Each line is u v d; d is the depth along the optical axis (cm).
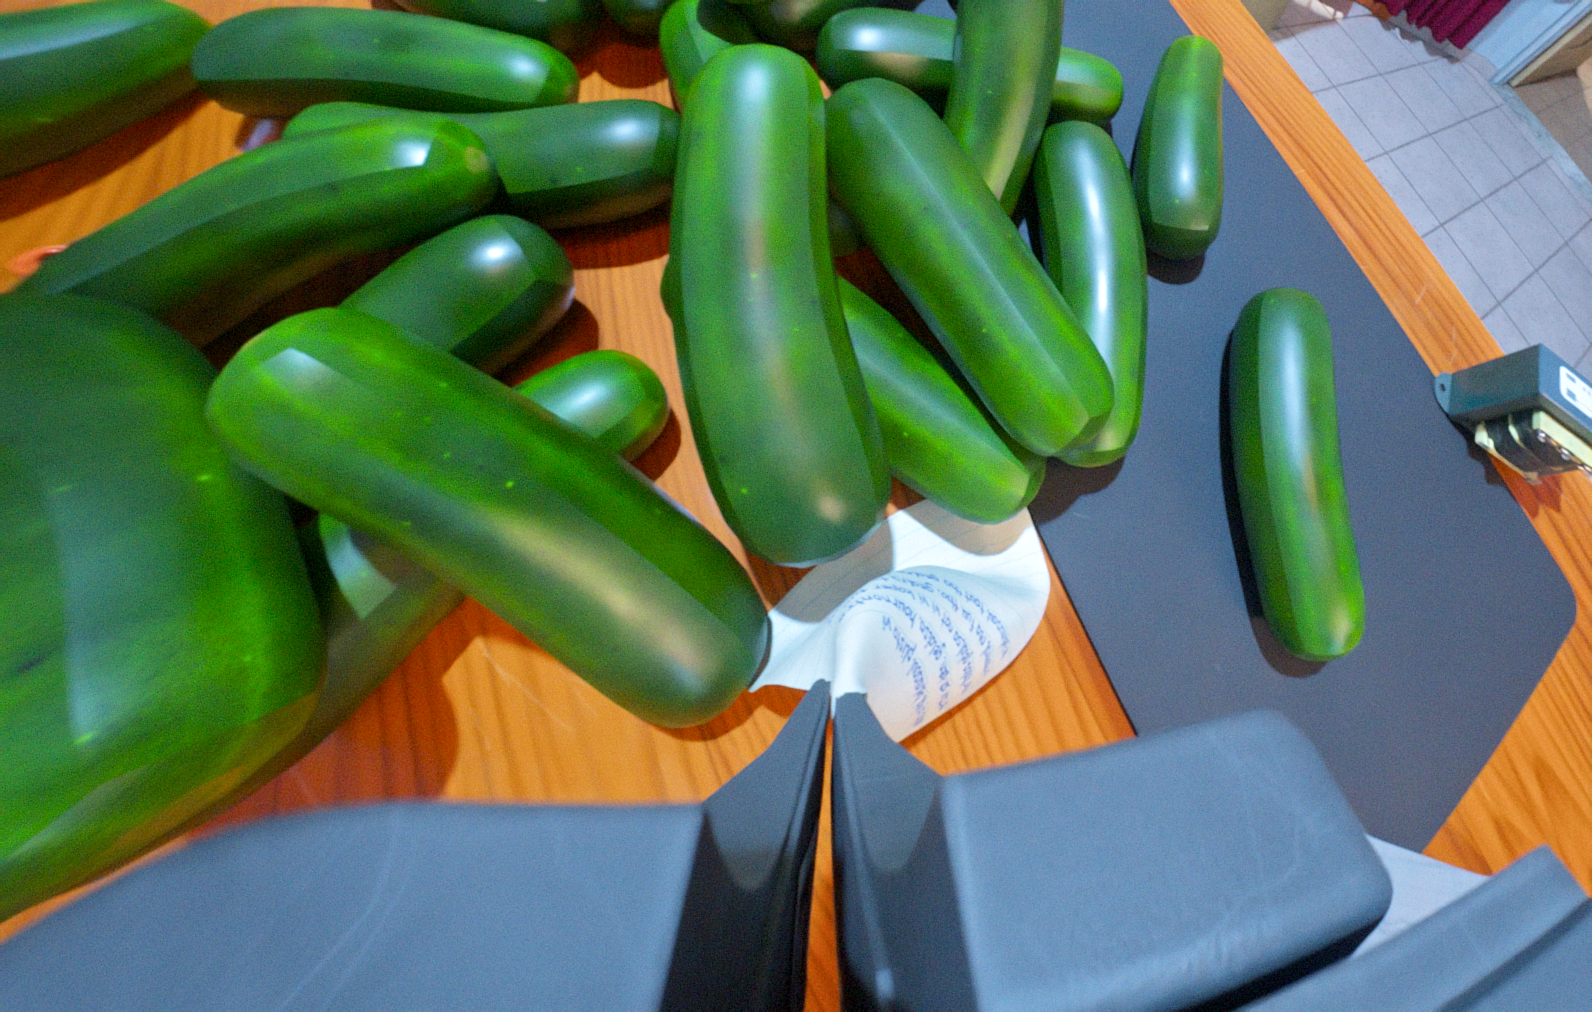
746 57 15.6
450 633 13.9
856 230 22.1
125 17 15.0
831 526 13.9
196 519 8.4
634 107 19.7
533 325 16.4
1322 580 19.7
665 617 13.1
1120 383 21.2
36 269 11.1
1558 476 31.4
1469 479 28.7
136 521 7.8
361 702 11.1
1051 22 23.8
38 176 14.5
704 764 14.8
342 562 11.0
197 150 16.6
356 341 9.6
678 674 13.1
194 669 7.3
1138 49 37.5
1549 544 28.8
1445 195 194.1
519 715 13.6
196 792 7.1
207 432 9.4
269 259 12.8
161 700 7.0
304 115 15.9
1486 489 28.7
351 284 17.2
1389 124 204.4
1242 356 24.9
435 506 10.1
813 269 15.7
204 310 12.5
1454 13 222.1
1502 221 198.2
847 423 14.9
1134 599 21.0
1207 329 28.3
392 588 11.5
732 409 13.5
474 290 14.8
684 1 24.1
